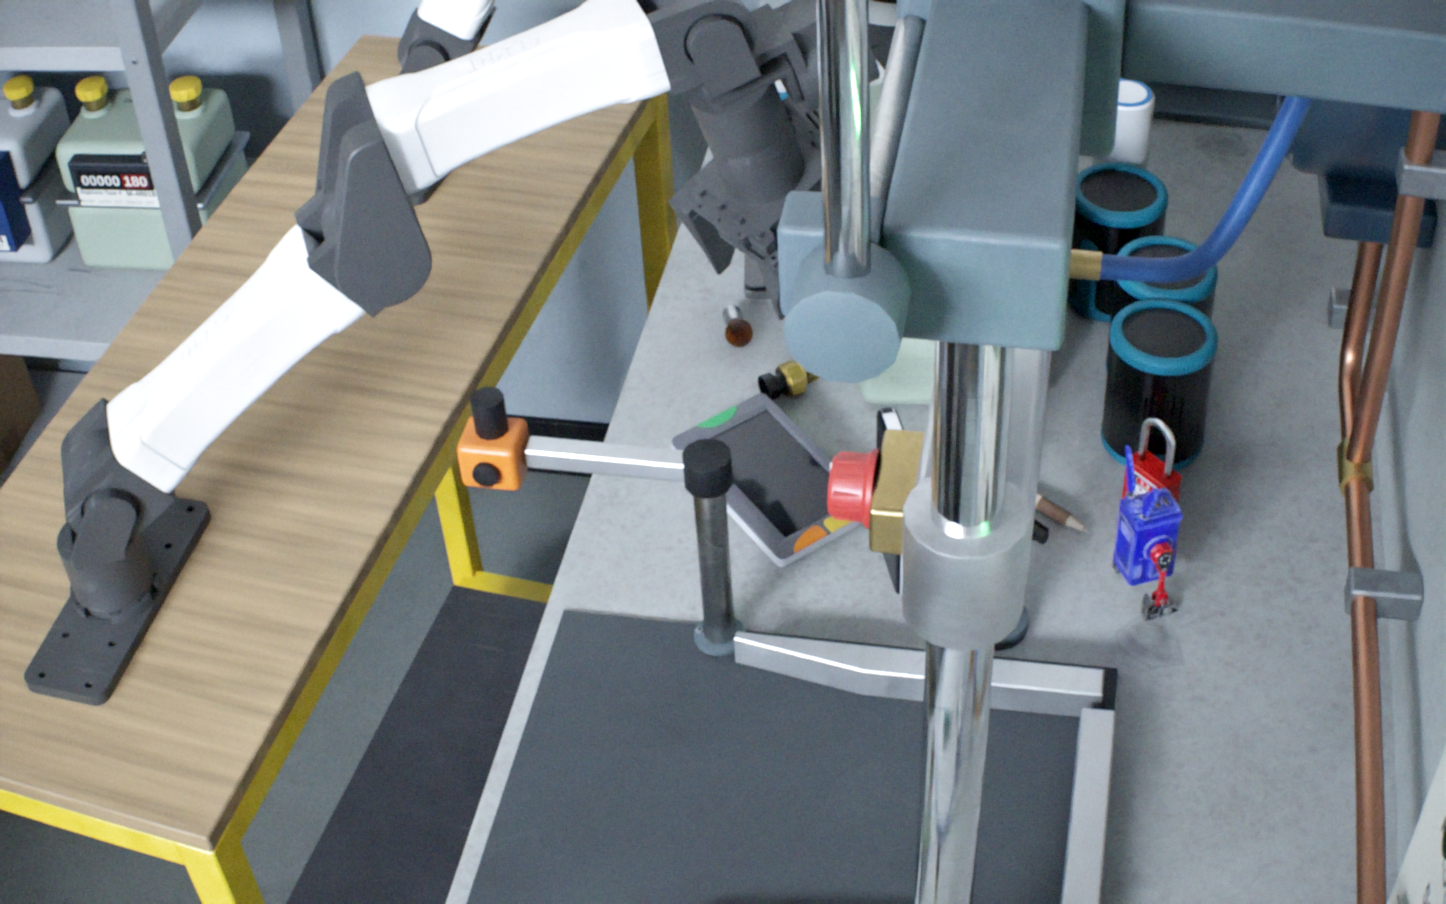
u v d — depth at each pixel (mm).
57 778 1262
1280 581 1373
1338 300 1428
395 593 2659
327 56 2399
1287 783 1240
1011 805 1238
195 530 1420
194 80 2229
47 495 1471
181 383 1258
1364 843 1073
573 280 2579
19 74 2503
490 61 1197
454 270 1653
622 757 1284
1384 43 776
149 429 1264
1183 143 1786
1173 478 1392
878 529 924
